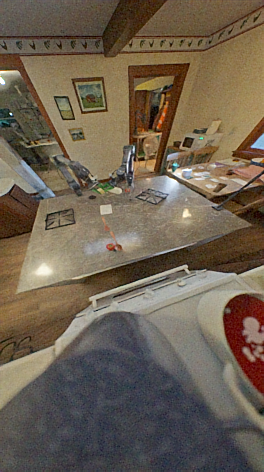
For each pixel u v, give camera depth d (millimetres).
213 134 1578
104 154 2288
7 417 119
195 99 1793
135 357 143
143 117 3294
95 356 146
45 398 124
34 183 1615
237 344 263
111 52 1216
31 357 317
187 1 909
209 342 276
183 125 2143
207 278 476
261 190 1431
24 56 1172
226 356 222
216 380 271
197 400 119
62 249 664
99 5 866
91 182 701
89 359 144
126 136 2115
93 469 93
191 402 118
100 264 580
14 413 120
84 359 145
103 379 130
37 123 3882
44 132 4024
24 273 576
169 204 893
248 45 1169
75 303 1073
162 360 161
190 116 1964
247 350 255
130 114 1834
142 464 93
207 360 293
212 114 1673
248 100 1315
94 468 93
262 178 1102
